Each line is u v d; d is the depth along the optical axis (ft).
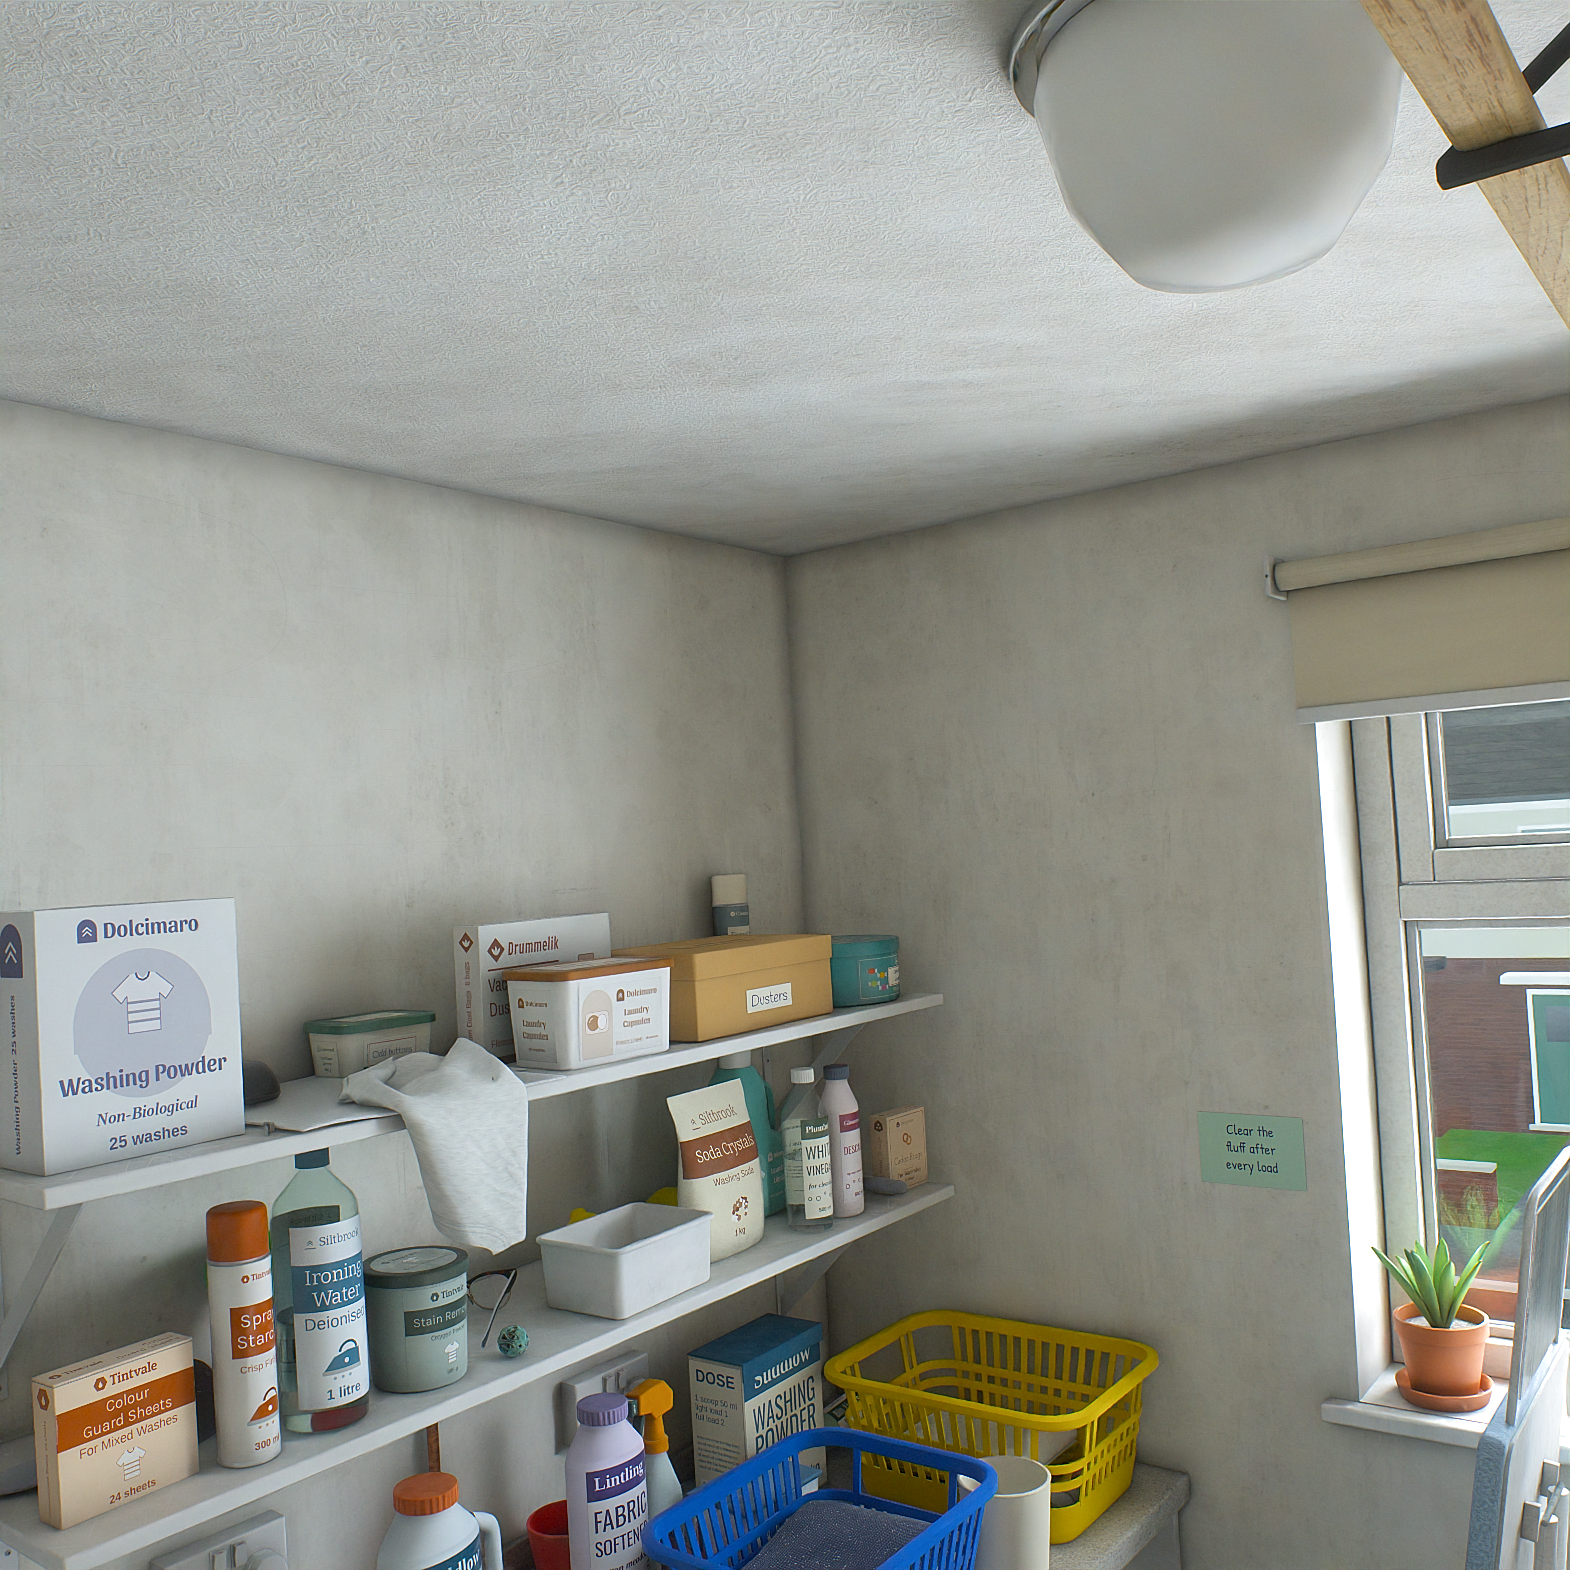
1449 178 1.707
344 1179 5.577
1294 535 6.392
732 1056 6.840
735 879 7.262
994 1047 7.334
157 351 4.405
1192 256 2.855
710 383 5.049
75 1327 4.699
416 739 6.020
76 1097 3.962
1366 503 6.197
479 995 5.553
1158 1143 6.783
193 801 5.192
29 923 3.917
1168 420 5.819
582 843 6.747
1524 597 5.716
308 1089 5.162
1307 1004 6.353
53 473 4.859
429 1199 4.687
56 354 4.369
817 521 7.315
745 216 3.716
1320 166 2.683
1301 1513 6.346
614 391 5.075
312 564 5.671
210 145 3.172
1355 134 2.678
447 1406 4.686
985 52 2.983
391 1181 5.751
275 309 4.139
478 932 5.560
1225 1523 6.563
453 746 6.175
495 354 4.630
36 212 3.428
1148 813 6.822
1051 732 7.139
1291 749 6.401
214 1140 4.303
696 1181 6.113
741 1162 6.335
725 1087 6.496
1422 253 4.181
